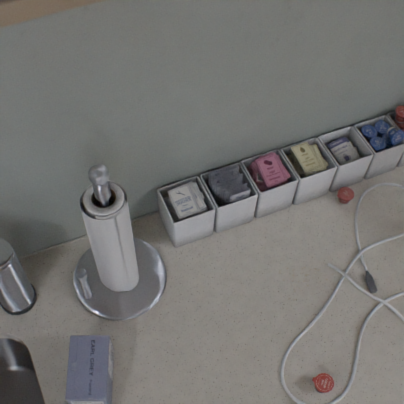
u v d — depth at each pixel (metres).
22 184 1.039
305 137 1.297
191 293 1.175
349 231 1.267
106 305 1.140
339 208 1.302
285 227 1.270
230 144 1.203
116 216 0.940
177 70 0.973
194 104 1.059
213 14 0.906
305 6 0.971
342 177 1.288
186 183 1.223
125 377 1.071
